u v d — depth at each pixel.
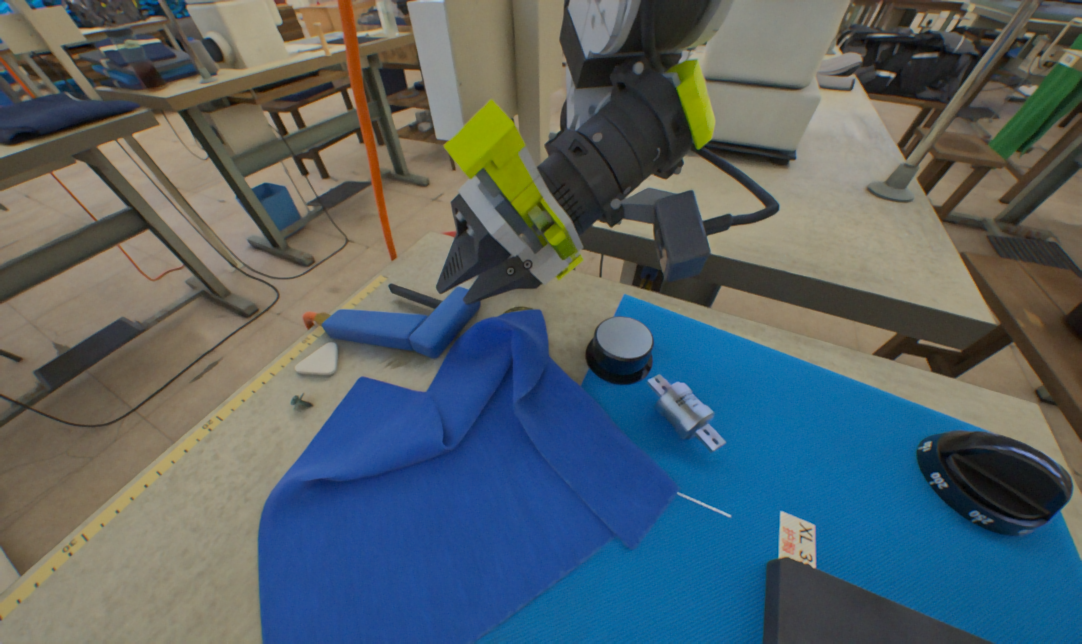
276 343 1.323
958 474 0.208
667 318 0.327
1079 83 1.573
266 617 0.183
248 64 1.269
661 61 0.222
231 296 1.450
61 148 0.793
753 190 0.217
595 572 0.195
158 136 3.098
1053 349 0.658
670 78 0.195
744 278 0.396
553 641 0.175
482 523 0.212
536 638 0.176
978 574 0.186
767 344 0.303
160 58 1.116
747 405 0.263
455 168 2.329
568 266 0.318
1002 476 0.200
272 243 1.676
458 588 0.190
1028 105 1.799
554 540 0.205
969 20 2.579
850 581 0.188
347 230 1.858
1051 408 1.052
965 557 0.192
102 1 2.966
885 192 0.471
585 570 0.196
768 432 0.248
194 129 1.274
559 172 0.213
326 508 0.220
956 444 0.214
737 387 0.274
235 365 1.256
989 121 2.574
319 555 0.202
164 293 1.548
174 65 1.131
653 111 0.197
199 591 0.192
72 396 1.178
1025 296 0.761
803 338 0.307
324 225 1.901
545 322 0.328
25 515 0.911
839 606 0.169
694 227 0.191
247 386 0.287
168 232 1.208
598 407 0.260
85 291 1.579
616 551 0.202
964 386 0.269
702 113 0.197
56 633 0.178
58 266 1.027
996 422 0.248
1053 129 2.760
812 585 0.175
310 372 0.289
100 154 0.999
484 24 0.243
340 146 2.709
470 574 0.195
